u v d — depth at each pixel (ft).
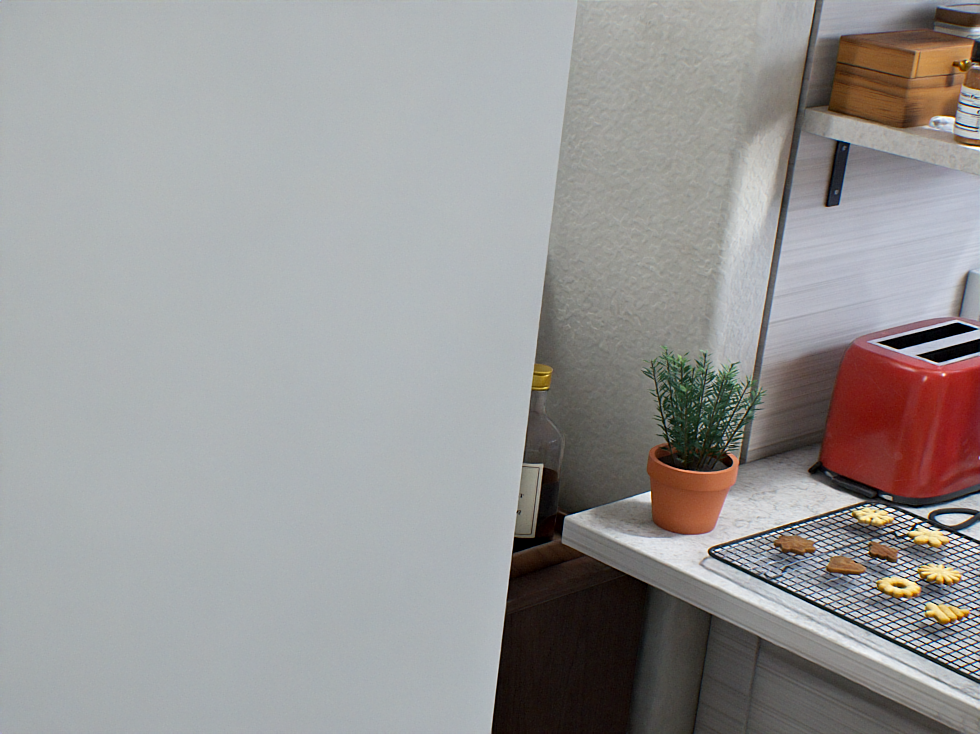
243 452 4.157
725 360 8.009
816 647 6.880
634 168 8.013
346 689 4.636
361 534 4.489
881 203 8.362
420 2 4.062
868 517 7.684
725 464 7.633
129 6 3.595
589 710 8.372
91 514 3.938
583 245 8.298
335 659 4.574
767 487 8.098
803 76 7.762
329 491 4.371
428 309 4.386
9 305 3.639
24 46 3.478
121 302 3.808
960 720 6.514
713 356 7.954
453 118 4.237
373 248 4.209
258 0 3.784
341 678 4.611
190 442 4.048
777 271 8.040
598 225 8.215
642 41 7.854
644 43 7.849
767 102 7.615
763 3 7.422
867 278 8.487
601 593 8.148
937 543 7.508
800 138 7.834
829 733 8.251
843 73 7.678
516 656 7.912
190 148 3.794
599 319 8.316
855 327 8.555
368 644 4.635
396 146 4.153
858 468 8.088
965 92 7.301
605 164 8.121
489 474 4.721
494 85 4.287
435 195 4.280
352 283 4.202
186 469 4.066
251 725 4.460
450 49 4.163
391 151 4.148
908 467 7.943
